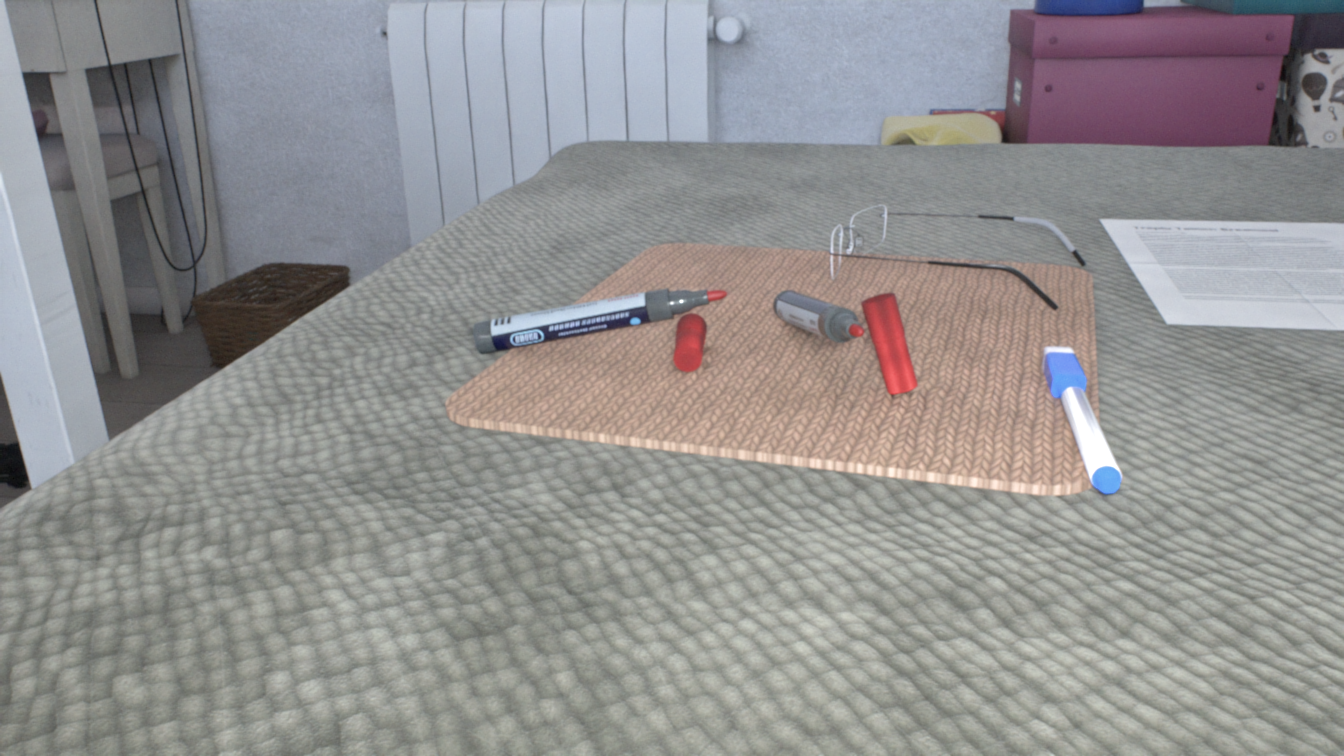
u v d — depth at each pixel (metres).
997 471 0.426
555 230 0.818
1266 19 1.543
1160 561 0.372
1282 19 1.540
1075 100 1.624
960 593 0.356
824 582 0.364
